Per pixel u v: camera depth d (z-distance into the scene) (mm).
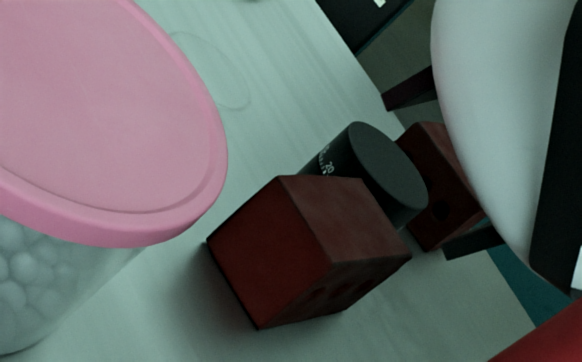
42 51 217
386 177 420
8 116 188
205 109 258
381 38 2116
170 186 218
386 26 2133
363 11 2678
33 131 192
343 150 420
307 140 507
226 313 335
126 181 205
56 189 184
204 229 365
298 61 588
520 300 1834
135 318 295
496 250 1882
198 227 362
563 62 101
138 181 209
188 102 256
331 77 615
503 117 125
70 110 208
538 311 1804
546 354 235
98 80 227
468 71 131
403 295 459
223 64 495
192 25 501
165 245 337
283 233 333
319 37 659
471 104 131
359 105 617
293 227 330
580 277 132
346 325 394
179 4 509
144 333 293
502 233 138
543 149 121
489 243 155
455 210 507
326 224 337
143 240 200
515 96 123
